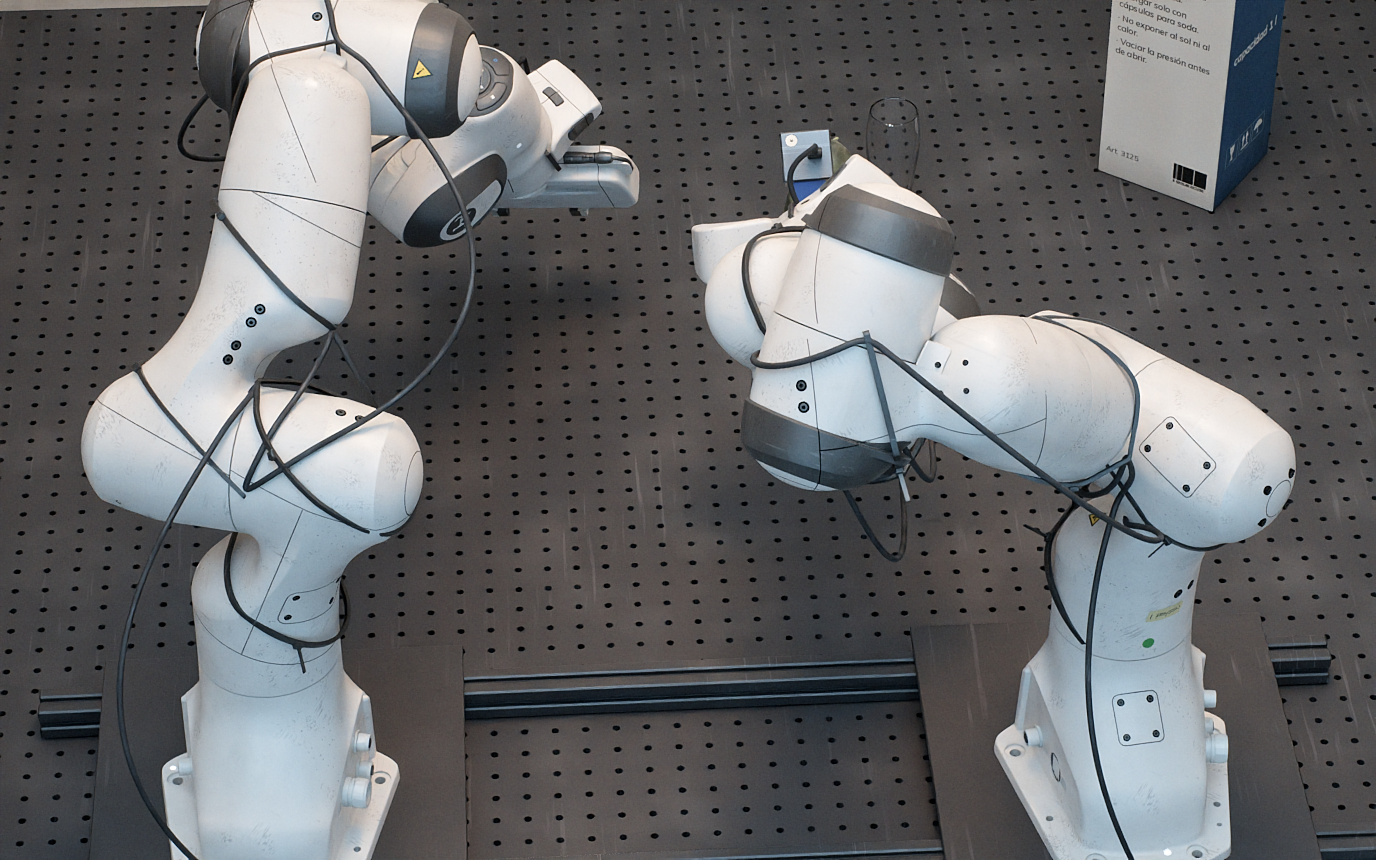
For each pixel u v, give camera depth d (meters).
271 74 2.963
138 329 3.696
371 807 3.157
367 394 2.984
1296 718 3.304
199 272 3.763
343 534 2.943
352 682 3.148
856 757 3.267
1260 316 3.716
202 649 3.067
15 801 3.227
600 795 3.232
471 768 3.256
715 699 3.302
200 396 2.939
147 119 3.952
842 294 2.737
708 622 3.391
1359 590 3.425
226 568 3.020
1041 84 4.004
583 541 3.470
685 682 3.290
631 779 3.246
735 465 3.549
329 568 2.983
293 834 3.065
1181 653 3.120
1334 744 3.281
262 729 3.077
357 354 3.669
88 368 3.652
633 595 3.417
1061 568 3.086
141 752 3.218
